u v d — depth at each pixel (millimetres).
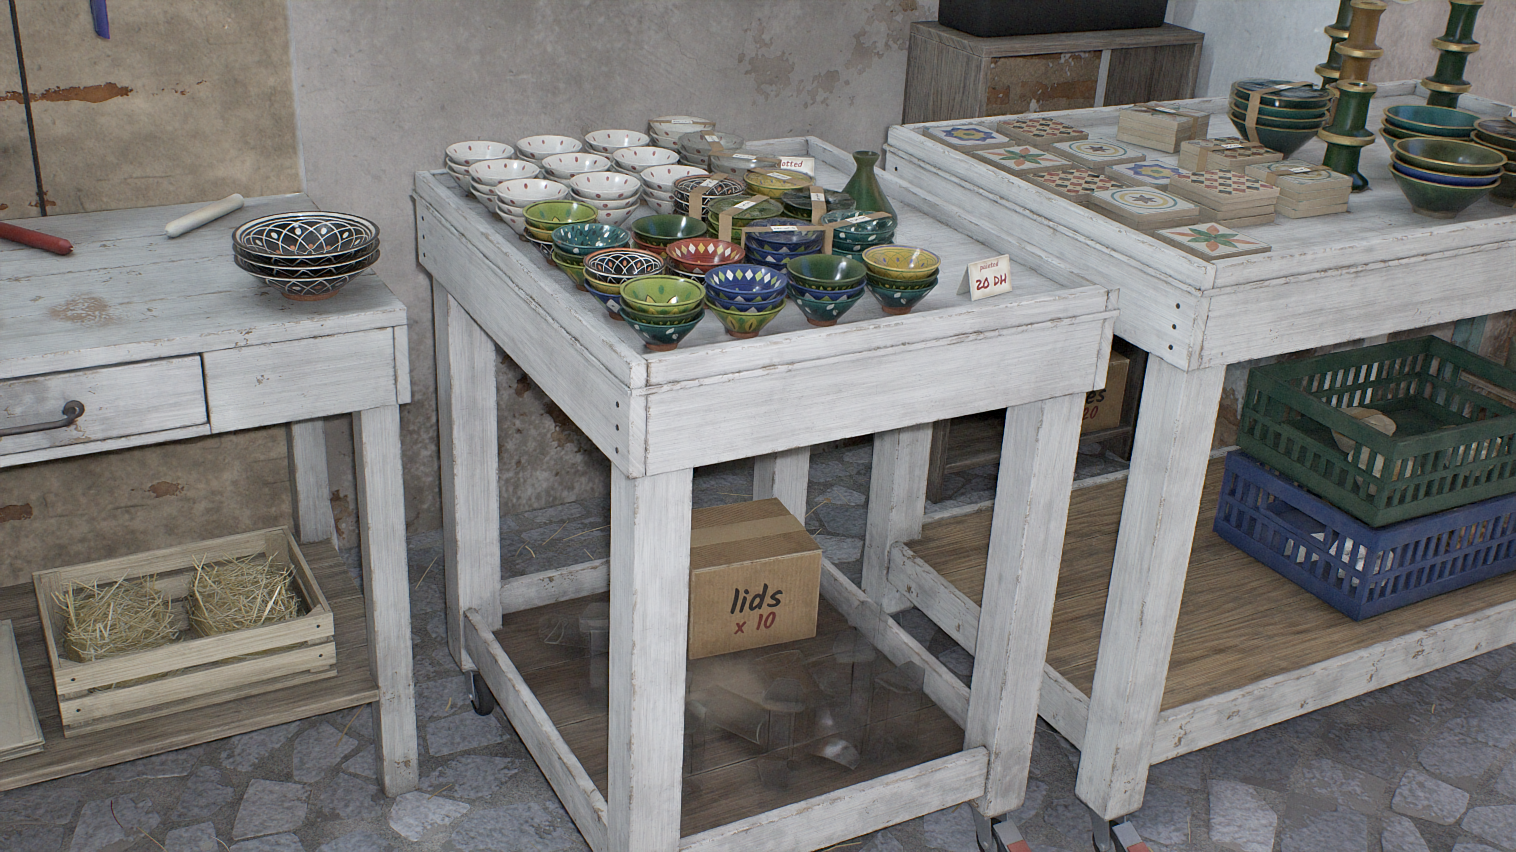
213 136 2217
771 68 2776
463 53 2498
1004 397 1719
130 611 2076
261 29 2190
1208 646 2193
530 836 2083
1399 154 1968
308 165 2455
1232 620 2264
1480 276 1925
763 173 1891
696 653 2221
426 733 2276
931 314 1629
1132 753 2001
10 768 1879
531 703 2031
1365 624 2268
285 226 1899
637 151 2023
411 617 2560
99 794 2124
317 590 2092
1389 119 2149
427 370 2699
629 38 2623
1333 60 2450
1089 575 2358
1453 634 2269
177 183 2215
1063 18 2767
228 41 2174
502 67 2540
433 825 2093
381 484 1939
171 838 2048
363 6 2394
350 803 2126
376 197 2529
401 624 2034
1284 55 2751
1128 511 1887
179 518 2418
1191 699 2072
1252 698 2090
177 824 2076
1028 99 3081
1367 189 2090
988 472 3149
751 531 2267
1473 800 2256
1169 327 1751
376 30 2418
